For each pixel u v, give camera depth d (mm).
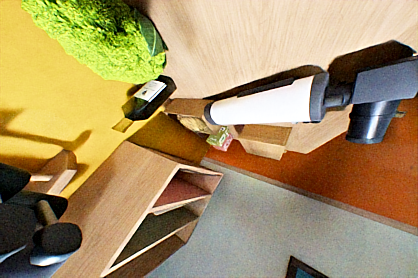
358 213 509
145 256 371
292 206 602
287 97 185
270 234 572
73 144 311
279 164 733
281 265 507
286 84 191
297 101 177
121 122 298
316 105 164
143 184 269
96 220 258
